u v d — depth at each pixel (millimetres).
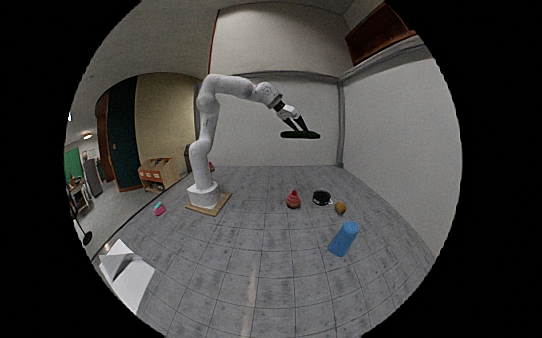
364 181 561
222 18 593
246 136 920
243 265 224
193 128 2966
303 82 751
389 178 344
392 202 298
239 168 948
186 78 2288
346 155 793
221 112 875
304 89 768
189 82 2432
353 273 136
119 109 1023
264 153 950
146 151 1823
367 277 101
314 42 688
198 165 418
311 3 375
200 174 430
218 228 353
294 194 443
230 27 661
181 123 2537
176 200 489
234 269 209
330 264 192
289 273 195
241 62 822
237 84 359
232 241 304
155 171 1440
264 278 187
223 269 205
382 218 267
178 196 527
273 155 948
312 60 769
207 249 261
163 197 496
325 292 118
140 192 1599
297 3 436
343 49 659
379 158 428
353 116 644
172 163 1748
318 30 613
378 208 327
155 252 183
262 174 816
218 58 806
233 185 671
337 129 833
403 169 251
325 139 870
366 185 531
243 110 860
